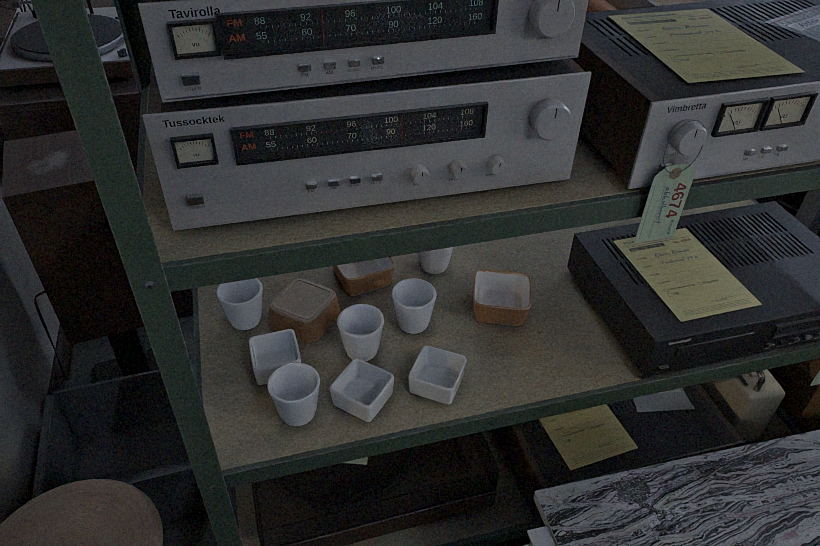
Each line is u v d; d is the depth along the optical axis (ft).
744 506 3.039
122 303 5.889
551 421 4.364
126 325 6.049
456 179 2.514
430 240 2.496
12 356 5.964
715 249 3.904
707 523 2.972
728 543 2.905
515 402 3.410
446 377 3.502
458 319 3.856
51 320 7.161
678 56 2.679
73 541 4.199
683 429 4.348
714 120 2.497
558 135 2.419
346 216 2.493
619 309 3.625
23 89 6.071
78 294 5.660
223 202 2.329
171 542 5.817
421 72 2.243
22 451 5.852
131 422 6.648
